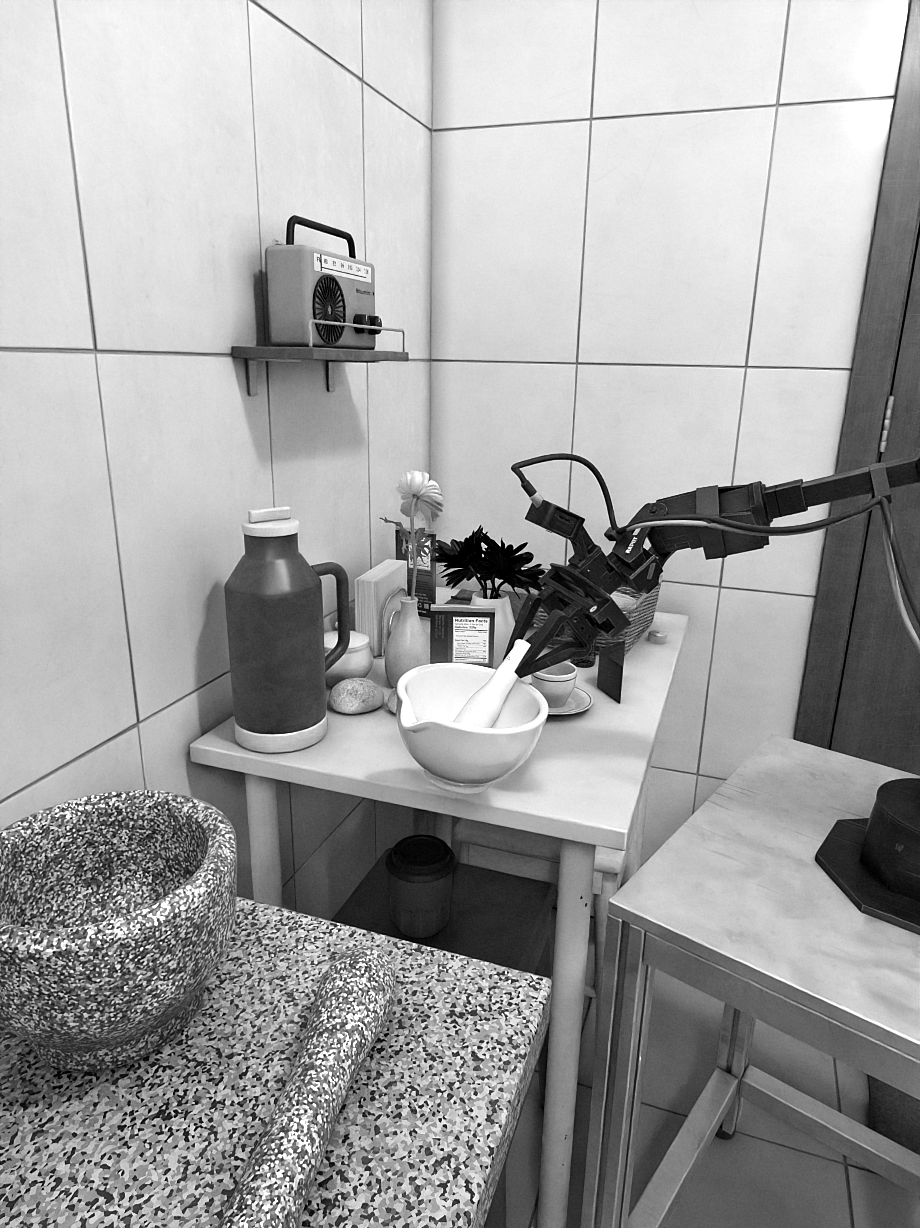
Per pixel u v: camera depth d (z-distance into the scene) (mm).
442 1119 361
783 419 1412
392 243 1372
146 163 822
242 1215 292
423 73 1409
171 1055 391
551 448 1561
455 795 882
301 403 1158
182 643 966
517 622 851
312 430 1196
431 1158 343
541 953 1168
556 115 1395
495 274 1504
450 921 1132
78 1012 345
